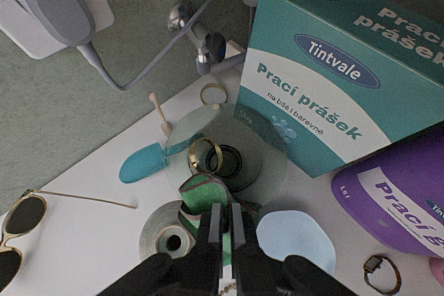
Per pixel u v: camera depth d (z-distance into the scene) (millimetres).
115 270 261
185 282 65
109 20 174
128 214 290
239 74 410
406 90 145
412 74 137
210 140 285
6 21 130
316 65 183
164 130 322
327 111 209
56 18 128
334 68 173
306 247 271
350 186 266
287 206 302
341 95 185
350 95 179
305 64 191
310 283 64
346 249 281
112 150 331
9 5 126
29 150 247
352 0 165
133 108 329
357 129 198
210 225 97
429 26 154
